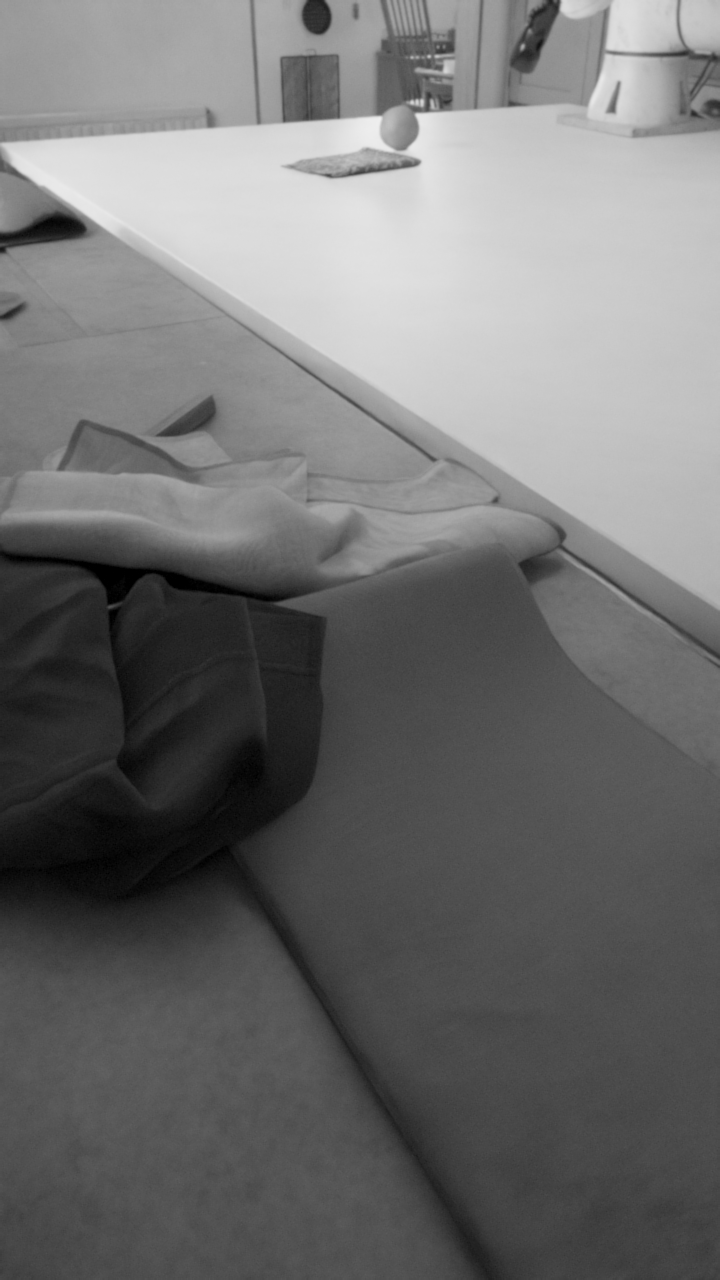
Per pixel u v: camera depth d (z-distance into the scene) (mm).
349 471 519
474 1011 242
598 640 390
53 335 707
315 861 283
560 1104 222
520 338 839
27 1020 249
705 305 922
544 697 345
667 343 829
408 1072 230
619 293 955
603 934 262
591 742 326
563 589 422
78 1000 254
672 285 979
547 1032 237
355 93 7181
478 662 350
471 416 694
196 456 513
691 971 252
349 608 342
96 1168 219
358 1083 236
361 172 1487
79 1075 237
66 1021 249
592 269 1030
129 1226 209
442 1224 209
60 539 352
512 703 341
